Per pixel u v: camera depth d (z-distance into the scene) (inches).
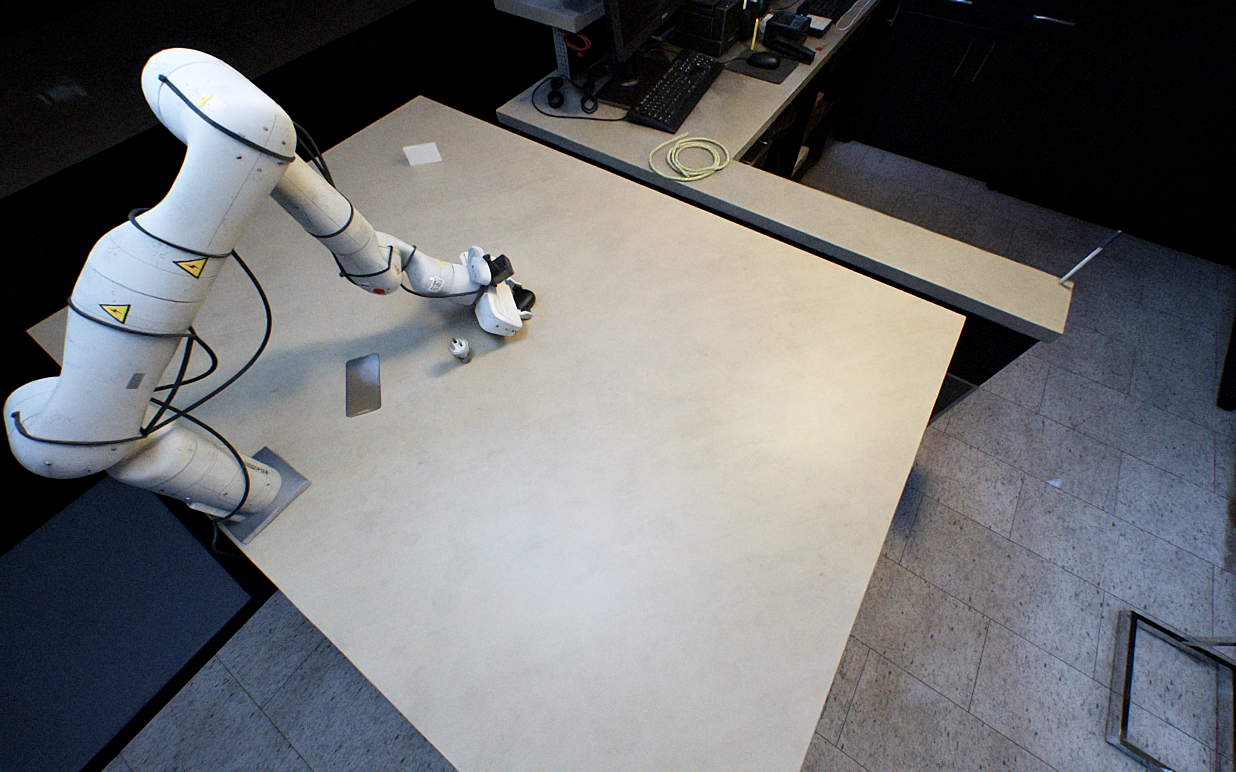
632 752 23.52
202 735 52.74
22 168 111.32
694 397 34.36
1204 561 60.69
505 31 145.75
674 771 23.10
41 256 95.01
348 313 39.23
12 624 58.87
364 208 46.46
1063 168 91.01
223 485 26.67
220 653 57.01
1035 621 57.36
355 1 159.86
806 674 25.15
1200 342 78.97
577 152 53.26
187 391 35.38
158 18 155.19
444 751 23.67
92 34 149.58
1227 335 79.65
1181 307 83.04
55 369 79.99
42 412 18.48
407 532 29.51
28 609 59.77
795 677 25.09
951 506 65.00
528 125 54.60
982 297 39.16
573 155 54.68
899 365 35.55
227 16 155.10
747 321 38.06
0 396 77.26
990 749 50.92
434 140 52.57
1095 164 87.84
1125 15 72.60
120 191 105.97
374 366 36.28
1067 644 56.02
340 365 36.42
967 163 101.69
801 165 98.67
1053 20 76.23
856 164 106.69
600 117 54.74
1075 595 58.81
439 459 32.10
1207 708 52.51
